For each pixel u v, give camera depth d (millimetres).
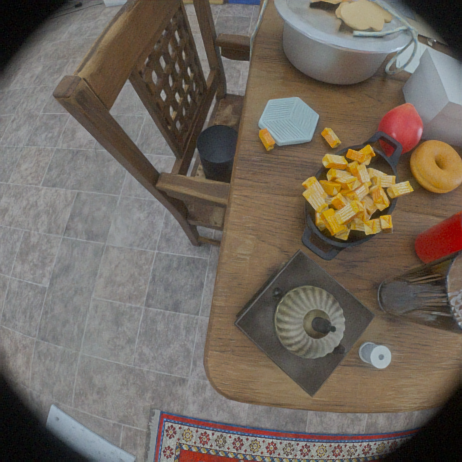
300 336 195
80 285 1082
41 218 1188
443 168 368
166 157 1272
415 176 375
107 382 956
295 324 198
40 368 968
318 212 323
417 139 349
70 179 1251
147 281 1083
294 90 448
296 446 863
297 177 393
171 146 574
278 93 446
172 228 1155
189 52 544
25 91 1485
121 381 958
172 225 1159
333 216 316
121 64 344
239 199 383
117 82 347
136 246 1133
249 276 348
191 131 648
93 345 1002
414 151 383
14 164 1298
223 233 371
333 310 201
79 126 1357
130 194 1213
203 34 616
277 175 394
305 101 439
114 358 986
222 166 533
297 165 399
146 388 949
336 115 429
